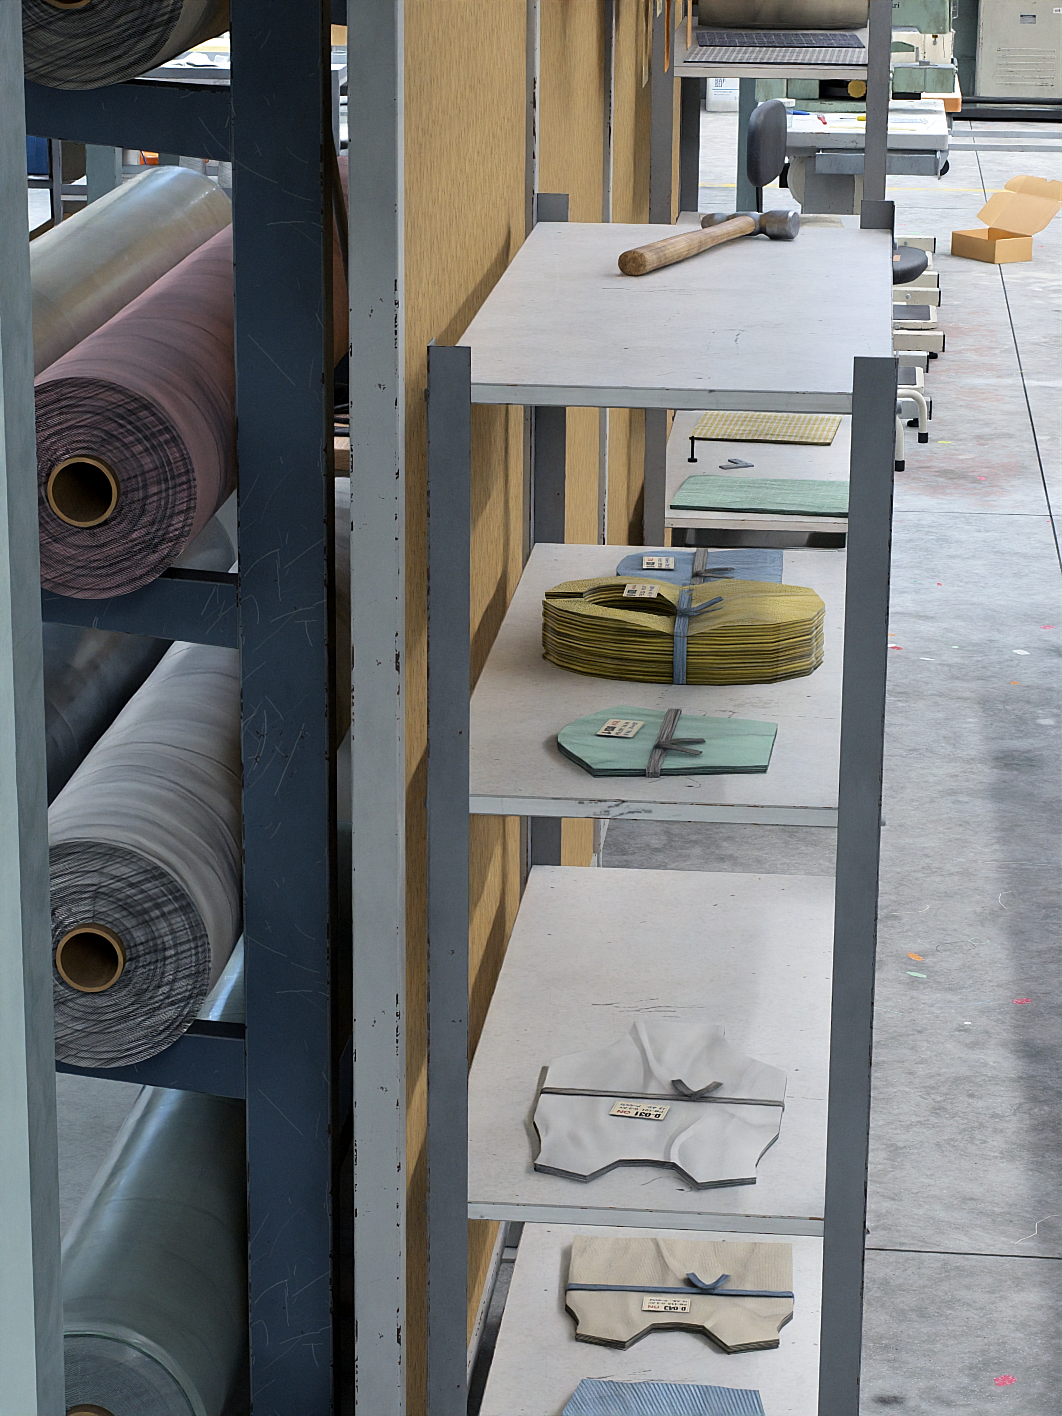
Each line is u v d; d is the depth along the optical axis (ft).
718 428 21.246
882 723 9.431
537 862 12.821
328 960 10.390
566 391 9.270
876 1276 13.662
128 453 9.667
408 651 9.783
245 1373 11.973
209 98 9.733
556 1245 12.828
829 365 9.573
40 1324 4.359
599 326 10.139
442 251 10.250
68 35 9.378
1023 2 50.962
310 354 9.888
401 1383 9.919
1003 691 21.767
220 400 10.168
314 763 10.223
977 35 52.058
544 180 13.417
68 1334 10.281
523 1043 11.112
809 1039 11.167
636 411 19.470
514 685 10.672
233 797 10.782
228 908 10.311
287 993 10.431
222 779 10.822
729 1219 9.879
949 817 19.295
